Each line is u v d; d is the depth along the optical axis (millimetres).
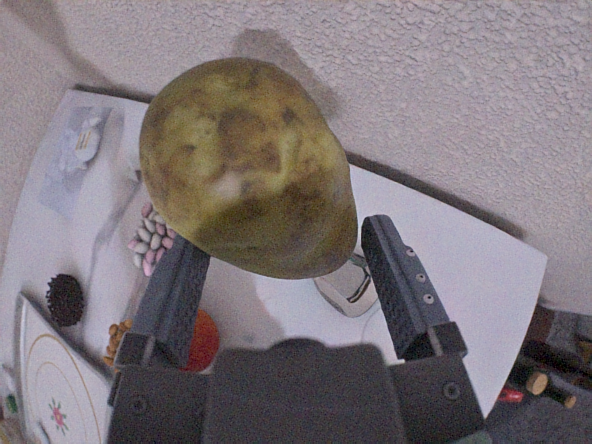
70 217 292
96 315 267
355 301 237
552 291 424
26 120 294
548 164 136
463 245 237
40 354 267
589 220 151
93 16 155
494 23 75
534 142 128
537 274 221
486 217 279
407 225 246
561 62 68
